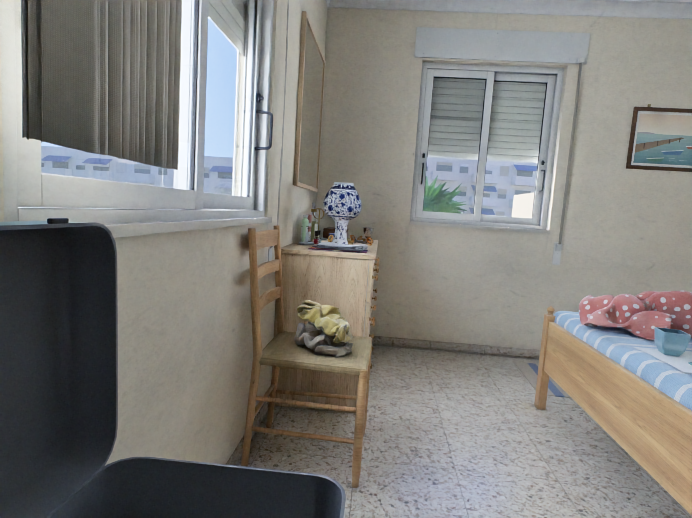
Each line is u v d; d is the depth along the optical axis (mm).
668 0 3039
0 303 584
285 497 699
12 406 612
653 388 1524
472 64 3305
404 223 3399
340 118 3357
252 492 702
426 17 3244
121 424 941
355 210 2576
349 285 2242
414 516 1553
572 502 1694
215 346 1463
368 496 1644
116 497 699
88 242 677
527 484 1787
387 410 2364
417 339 3479
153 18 709
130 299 939
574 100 3227
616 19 3156
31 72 522
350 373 1646
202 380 1373
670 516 1653
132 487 711
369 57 3299
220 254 1447
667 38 3145
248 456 1741
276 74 1982
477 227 3342
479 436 2150
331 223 3439
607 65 3189
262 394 2153
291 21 2193
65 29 541
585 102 3223
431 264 3415
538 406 2499
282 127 2164
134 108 656
